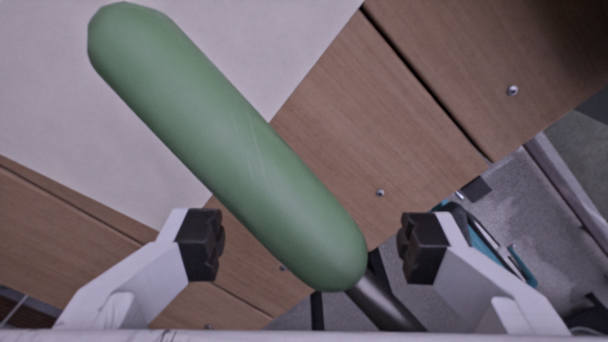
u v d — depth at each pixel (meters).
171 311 0.323
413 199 0.264
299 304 1.622
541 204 1.353
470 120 0.231
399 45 0.203
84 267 0.289
